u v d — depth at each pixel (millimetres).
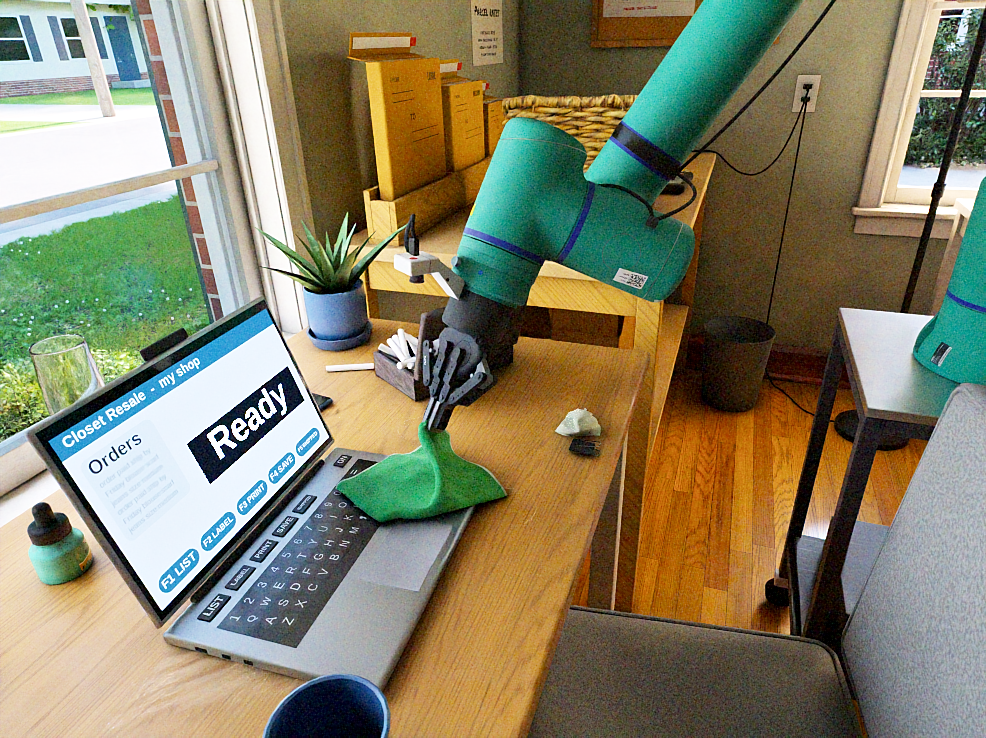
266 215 1259
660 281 732
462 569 678
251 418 731
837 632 1175
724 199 2372
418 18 1649
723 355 2262
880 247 2269
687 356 2671
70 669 580
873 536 1307
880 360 1032
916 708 665
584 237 710
